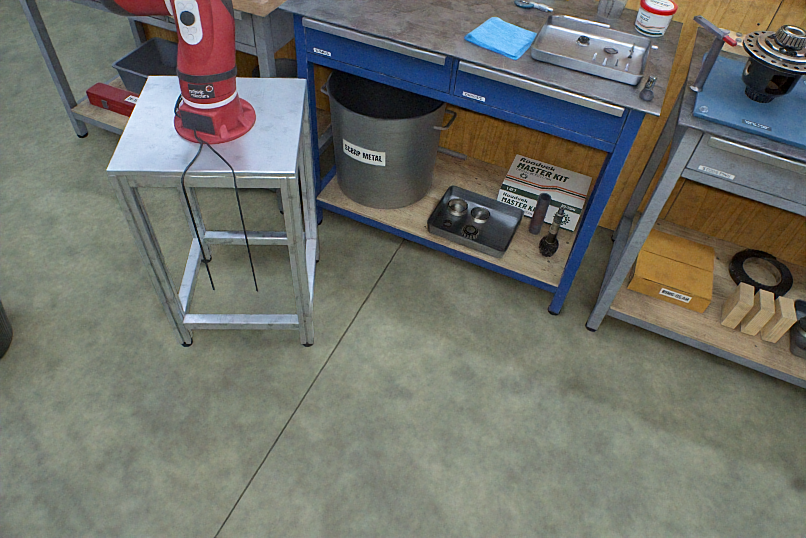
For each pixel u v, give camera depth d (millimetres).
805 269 2127
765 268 2119
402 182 2114
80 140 2635
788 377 1844
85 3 2028
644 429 1846
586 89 1472
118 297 2072
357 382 1903
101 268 2154
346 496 1660
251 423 1789
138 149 1424
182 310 1847
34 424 1744
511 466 1744
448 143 2465
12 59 3052
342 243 2302
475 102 1651
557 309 2099
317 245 2149
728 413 1898
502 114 1641
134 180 1398
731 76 1538
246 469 1695
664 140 1995
